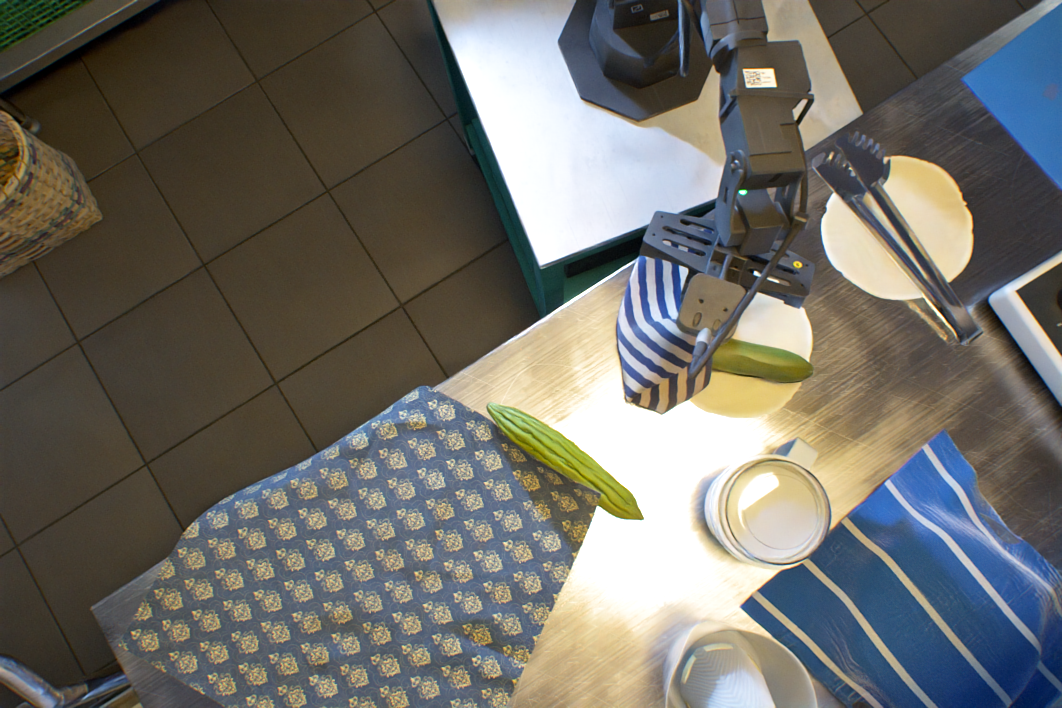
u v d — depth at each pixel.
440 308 1.836
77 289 1.848
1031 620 0.837
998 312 0.907
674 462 0.905
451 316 1.833
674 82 1.171
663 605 0.881
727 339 0.701
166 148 1.901
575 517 0.892
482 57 1.189
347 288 1.844
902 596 0.844
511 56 1.189
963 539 0.852
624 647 0.874
